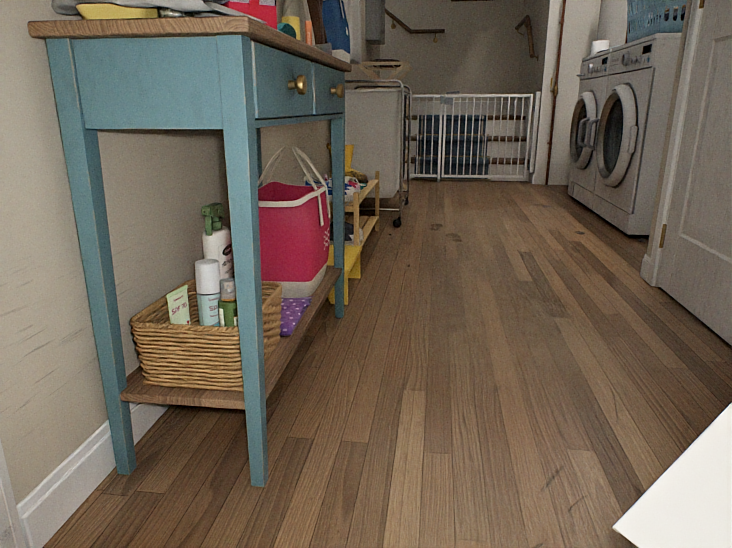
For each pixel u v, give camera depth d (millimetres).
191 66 783
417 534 876
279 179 2092
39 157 830
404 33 6042
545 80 4537
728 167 1586
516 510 928
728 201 1579
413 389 1325
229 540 865
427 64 6107
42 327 851
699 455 482
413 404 1258
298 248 1399
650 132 2647
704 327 1691
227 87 779
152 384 992
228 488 983
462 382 1358
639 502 478
